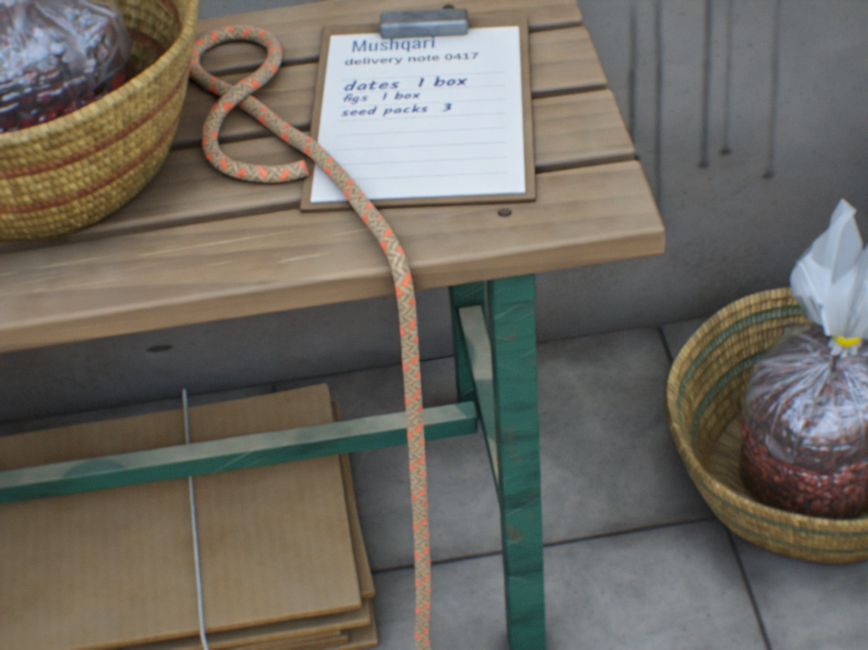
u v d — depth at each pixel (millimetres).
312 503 1494
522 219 1167
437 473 1612
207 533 1475
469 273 1150
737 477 1568
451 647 1458
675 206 1654
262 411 1584
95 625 1405
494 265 1149
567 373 1701
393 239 1136
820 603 1464
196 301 1131
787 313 1620
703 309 1742
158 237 1179
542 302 1705
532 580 1375
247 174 1212
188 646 1414
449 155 1219
